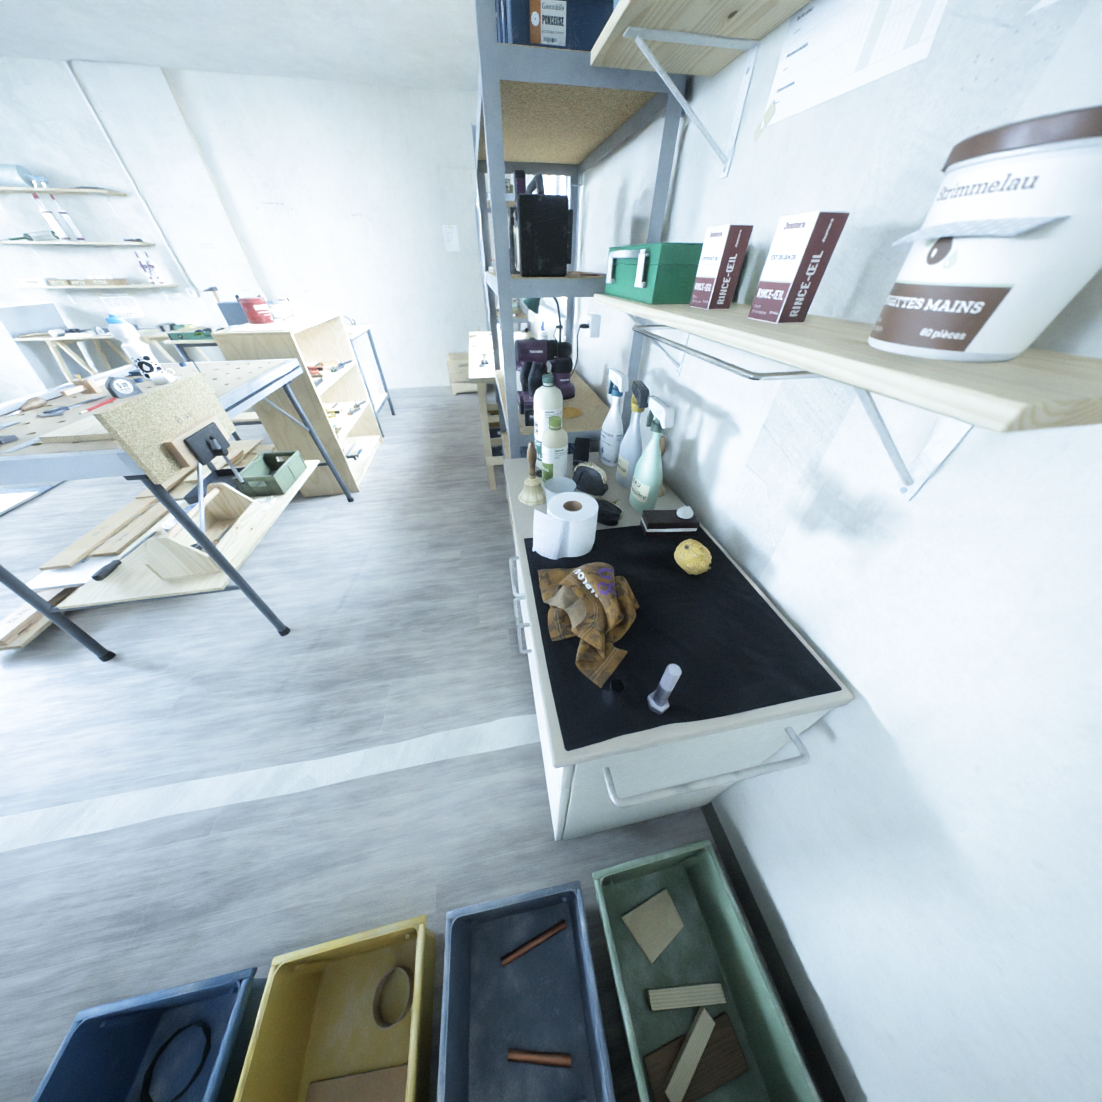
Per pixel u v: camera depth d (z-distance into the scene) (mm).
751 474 660
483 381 1865
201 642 1452
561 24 644
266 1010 622
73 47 2383
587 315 1405
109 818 992
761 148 558
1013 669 342
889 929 496
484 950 801
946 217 243
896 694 451
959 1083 430
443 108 3010
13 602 1620
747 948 684
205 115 2808
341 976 772
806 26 466
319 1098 653
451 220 3479
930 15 347
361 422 2917
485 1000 747
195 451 1013
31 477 892
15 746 1140
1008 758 353
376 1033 715
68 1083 587
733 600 629
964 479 362
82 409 1151
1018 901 358
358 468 2524
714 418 751
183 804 1018
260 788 1049
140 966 784
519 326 3907
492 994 753
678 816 999
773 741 593
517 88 761
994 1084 395
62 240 3032
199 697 1269
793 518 578
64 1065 585
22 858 926
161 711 1229
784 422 573
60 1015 733
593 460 1076
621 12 482
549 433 838
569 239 921
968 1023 414
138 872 905
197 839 957
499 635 1482
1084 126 187
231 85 2740
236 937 818
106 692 1283
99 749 1133
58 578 1541
